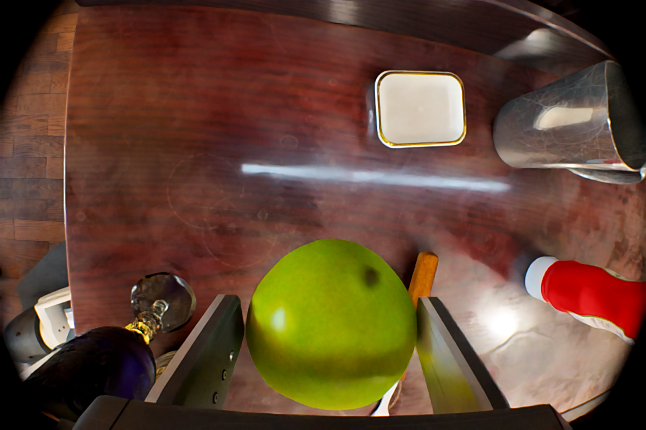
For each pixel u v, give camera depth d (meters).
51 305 0.674
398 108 0.234
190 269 0.225
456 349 0.082
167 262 0.221
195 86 0.209
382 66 0.232
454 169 0.255
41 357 0.678
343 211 0.241
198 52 0.207
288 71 0.220
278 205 0.231
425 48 0.237
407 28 0.219
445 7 0.185
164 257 0.220
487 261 0.273
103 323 0.217
